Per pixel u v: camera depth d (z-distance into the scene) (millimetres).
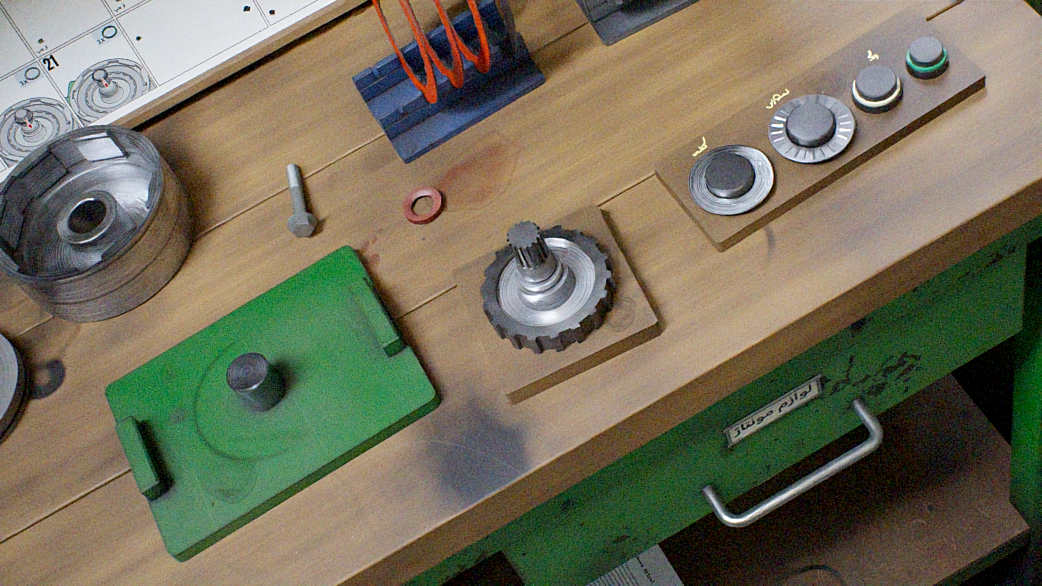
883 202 970
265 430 973
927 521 1527
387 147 1100
